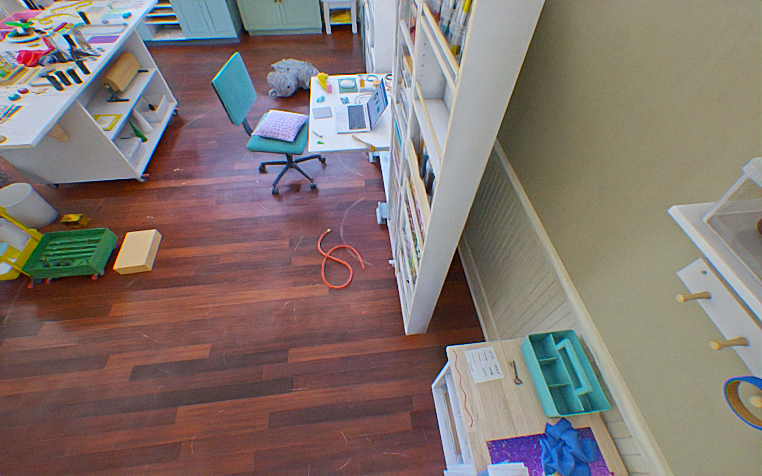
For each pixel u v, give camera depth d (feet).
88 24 8.681
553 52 3.735
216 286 7.085
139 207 8.447
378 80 7.566
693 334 2.404
